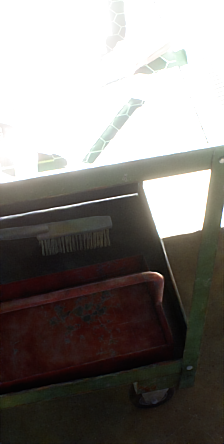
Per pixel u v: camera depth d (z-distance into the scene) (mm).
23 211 2347
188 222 2592
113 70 1721
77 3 1761
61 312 2197
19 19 1738
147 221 2334
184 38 1735
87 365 2064
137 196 2383
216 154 1580
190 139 1637
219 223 1727
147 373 2093
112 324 2182
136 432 2260
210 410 2293
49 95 1686
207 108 1671
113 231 2325
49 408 2290
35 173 1576
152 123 1655
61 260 2277
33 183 1538
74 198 2353
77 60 1722
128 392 2253
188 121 1659
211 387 2326
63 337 2162
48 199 2334
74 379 2095
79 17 1744
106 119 1639
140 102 1681
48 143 1631
